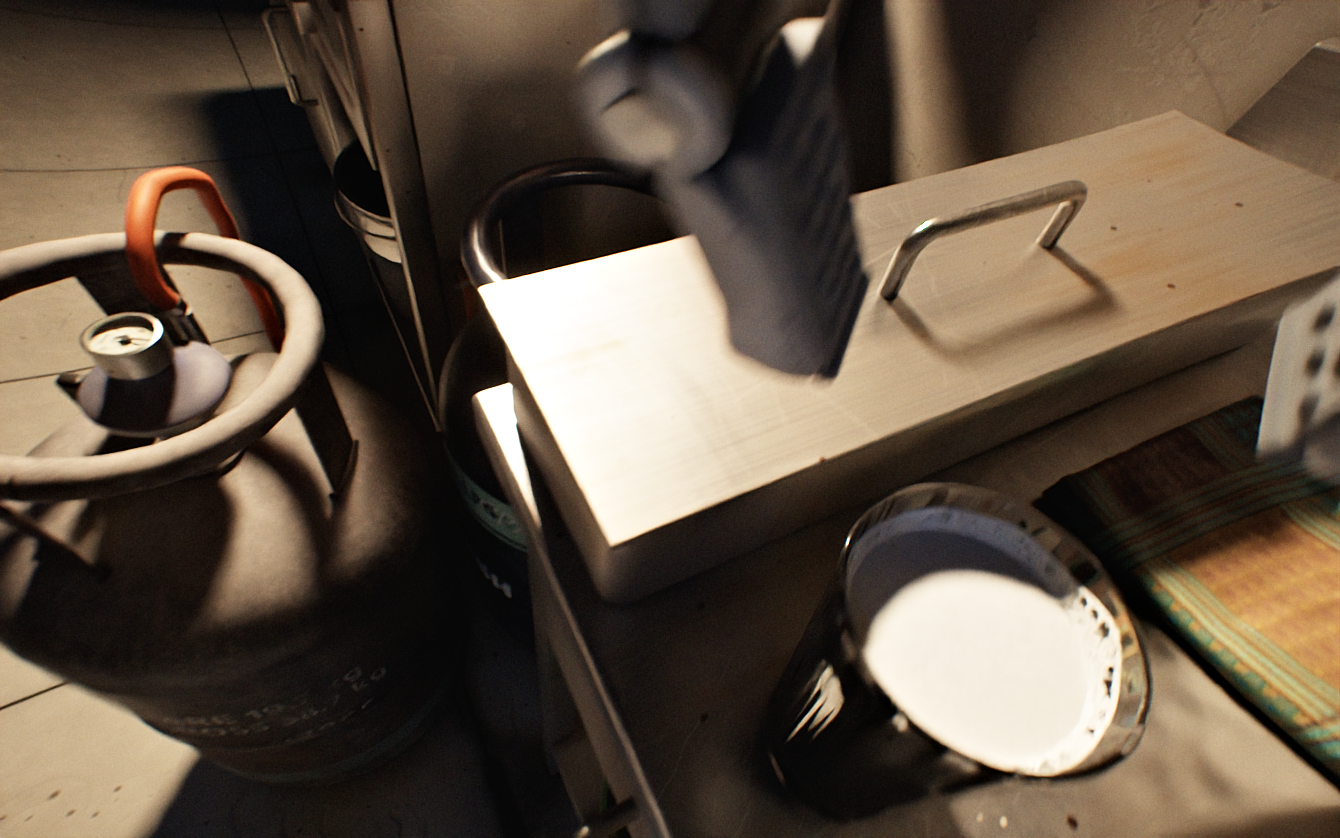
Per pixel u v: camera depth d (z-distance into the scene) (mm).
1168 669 351
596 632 329
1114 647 208
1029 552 229
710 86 51
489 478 707
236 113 1896
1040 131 727
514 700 1093
